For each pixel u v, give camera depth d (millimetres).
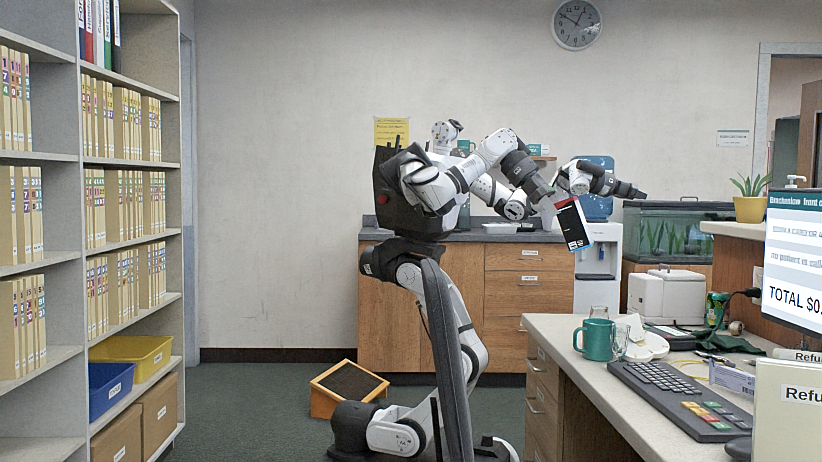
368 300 3667
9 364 1590
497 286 3680
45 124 1872
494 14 4076
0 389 1523
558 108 4134
